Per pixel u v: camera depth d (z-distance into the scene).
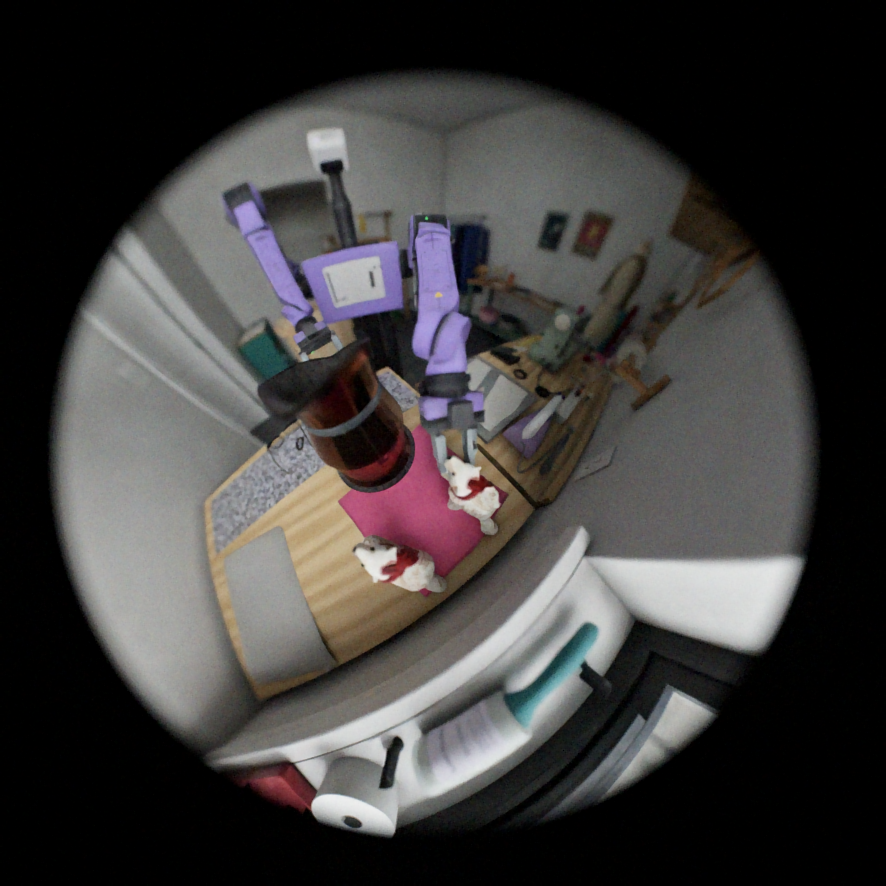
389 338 0.789
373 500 0.372
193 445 0.374
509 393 0.582
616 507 0.154
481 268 1.474
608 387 0.590
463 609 0.240
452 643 0.152
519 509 0.363
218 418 0.571
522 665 0.094
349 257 0.319
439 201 1.219
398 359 0.939
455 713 0.071
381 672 0.161
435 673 0.099
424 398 0.230
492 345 2.083
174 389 0.316
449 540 0.335
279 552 0.298
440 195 1.140
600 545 0.135
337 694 0.129
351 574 0.295
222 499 0.342
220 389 0.920
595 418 0.487
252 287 0.984
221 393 0.947
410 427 0.463
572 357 0.744
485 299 2.223
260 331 1.057
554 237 0.924
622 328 1.033
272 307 1.317
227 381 0.928
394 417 0.288
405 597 0.280
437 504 0.371
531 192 0.666
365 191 0.805
